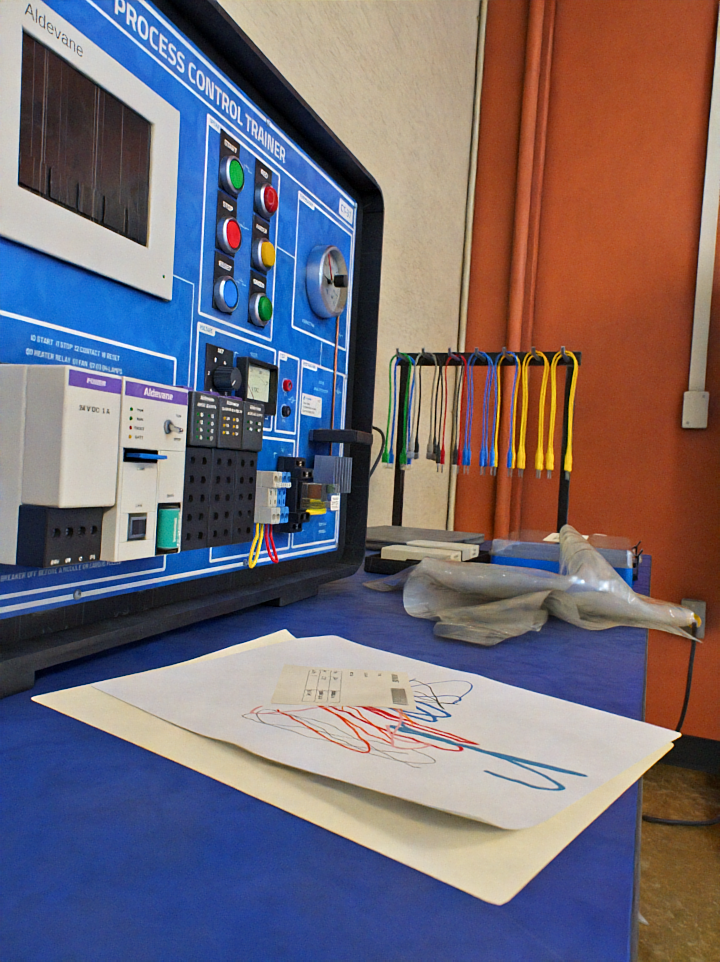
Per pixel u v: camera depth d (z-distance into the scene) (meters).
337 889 0.252
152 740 0.372
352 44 1.575
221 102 0.620
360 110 1.634
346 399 0.908
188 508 0.464
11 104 0.420
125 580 0.539
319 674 0.501
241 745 0.361
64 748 0.359
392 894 0.251
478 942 0.229
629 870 0.277
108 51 0.497
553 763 0.370
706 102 2.417
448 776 0.346
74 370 0.366
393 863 0.270
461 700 0.463
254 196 0.674
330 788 0.328
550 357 1.567
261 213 0.683
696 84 2.429
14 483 0.373
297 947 0.222
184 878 0.254
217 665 0.510
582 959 0.224
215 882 0.253
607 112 2.526
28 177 0.434
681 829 1.974
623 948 0.231
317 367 0.819
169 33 0.554
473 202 2.606
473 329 2.608
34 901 0.238
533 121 2.500
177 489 0.450
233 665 0.512
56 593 0.477
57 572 0.477
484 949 0.226
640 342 2.477
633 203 2.492
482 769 0.357
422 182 2.065
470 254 2.613
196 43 0.590
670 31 2.460
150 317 0.549
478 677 0.516
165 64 0.551
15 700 0.424
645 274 2.474
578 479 2.543
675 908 1.609
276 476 0.652
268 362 0.716
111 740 0.372
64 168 0.461
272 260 0.686
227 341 0.647
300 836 0.286
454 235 2.404
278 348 0.733
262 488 0.650
